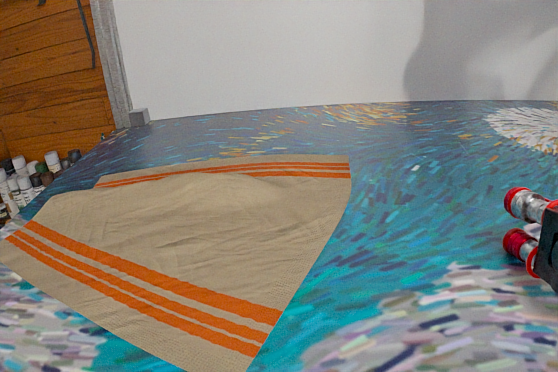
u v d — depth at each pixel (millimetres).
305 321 268
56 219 432
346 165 516
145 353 244
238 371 228
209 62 777
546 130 606
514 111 722
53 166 1481
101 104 1463
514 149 531
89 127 1522
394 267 315
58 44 1331
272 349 246
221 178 442
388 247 342
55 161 1482
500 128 624
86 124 1506
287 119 742
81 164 616
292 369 229
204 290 305
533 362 202
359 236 362
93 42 1331
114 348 247
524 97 806
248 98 819
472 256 315
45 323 268
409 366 220
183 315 278
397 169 494
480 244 329
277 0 713
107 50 726
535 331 225
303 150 581
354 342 245
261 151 591
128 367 232
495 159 502
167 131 743
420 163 507
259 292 299
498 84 793
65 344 248
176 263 341
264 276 318
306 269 322
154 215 427
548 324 228
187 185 450
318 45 761
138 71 782
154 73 786
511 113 709
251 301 290
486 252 317
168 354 242
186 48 760
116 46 737
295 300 289
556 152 511
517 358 209
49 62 1359
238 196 435
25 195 1376
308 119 732
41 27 1281
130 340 254
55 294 301
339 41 756
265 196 438
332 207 415
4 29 1268
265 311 279
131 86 799
